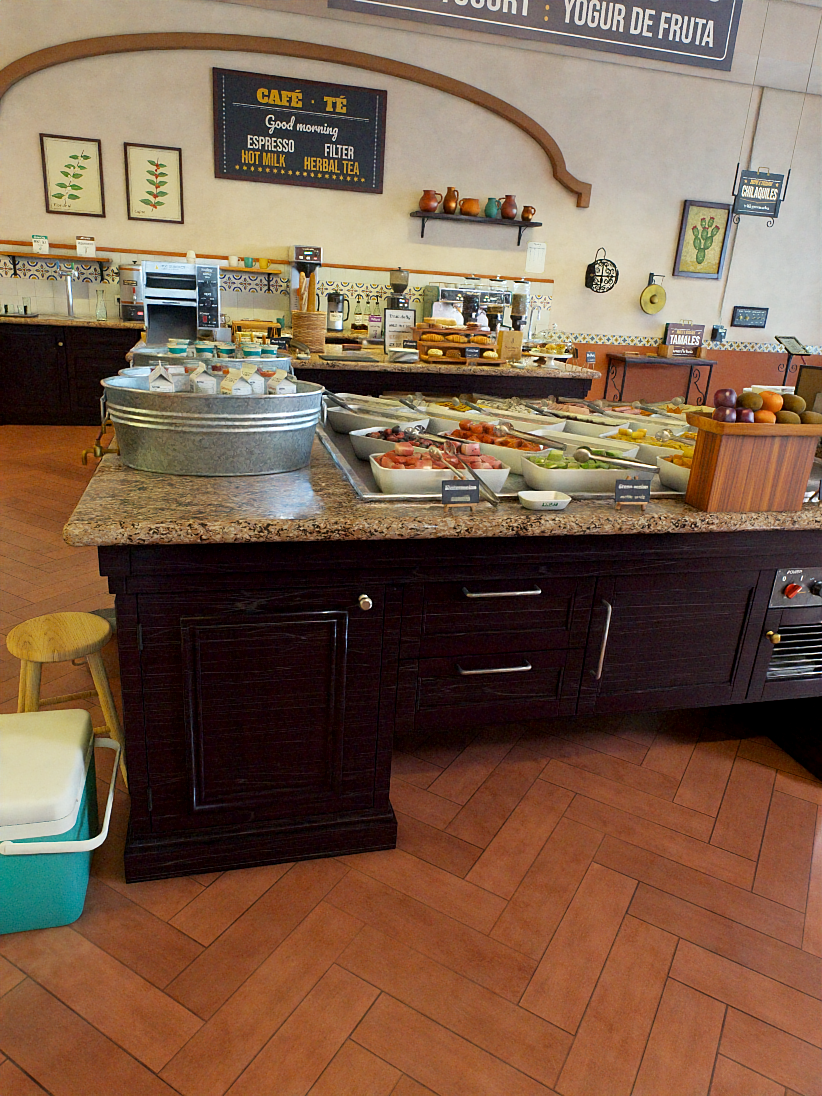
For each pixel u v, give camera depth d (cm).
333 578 166.6
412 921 173.9
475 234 766.2
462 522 162.7
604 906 181.9
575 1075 142.0
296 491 174.3
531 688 193.0
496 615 182.9
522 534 167.4
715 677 207.4
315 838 188.2
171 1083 135.9
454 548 170.1
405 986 157.7
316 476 188.6
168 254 700.8
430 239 756.9
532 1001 156.3
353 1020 149.7
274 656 170.7
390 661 178.8
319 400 194.0
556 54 728.0
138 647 161.3
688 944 172.7
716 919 180.2
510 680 190.5
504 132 740.1
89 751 181.3
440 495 174.2
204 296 455.1
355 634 173.9
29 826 155.5
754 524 182.0
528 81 729.9
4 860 157.0
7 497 461.8
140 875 179.0
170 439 177.6
